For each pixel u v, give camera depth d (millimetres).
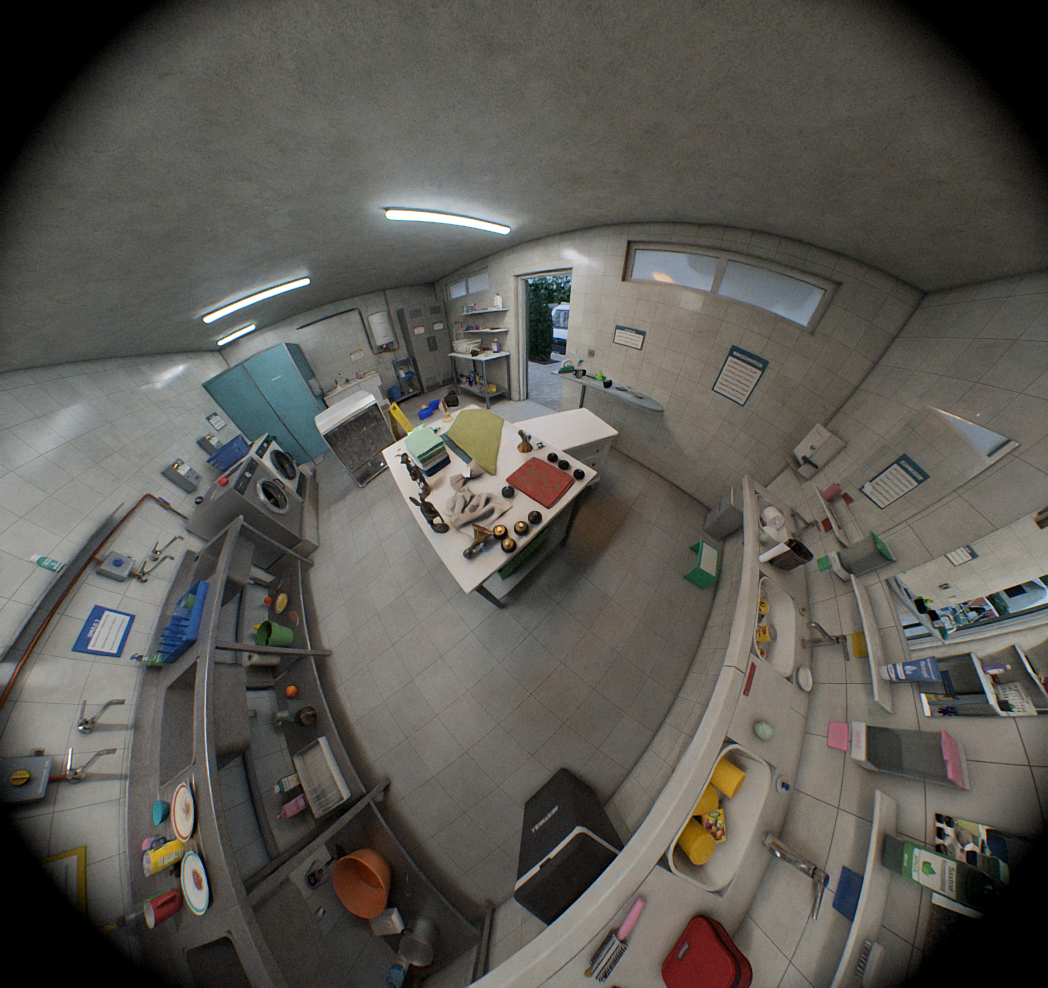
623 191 427
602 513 1800
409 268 1596
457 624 1154
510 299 2054
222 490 547
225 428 844
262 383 1134
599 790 412
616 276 1154
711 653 782
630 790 358
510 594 1323
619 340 1580
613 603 1257
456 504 740
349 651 875
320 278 877
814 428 604
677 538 1587
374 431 1849
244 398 1006
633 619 1162
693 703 596
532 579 1403
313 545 1346
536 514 735
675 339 1206
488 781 467
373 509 1780
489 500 805
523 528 702
